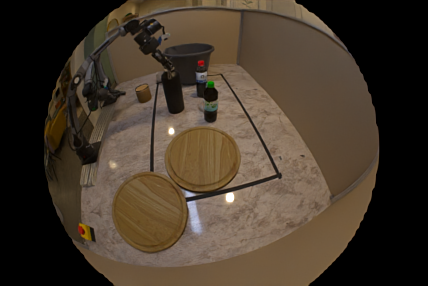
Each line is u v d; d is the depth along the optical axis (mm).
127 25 255
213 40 931
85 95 423
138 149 574
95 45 730
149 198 433
